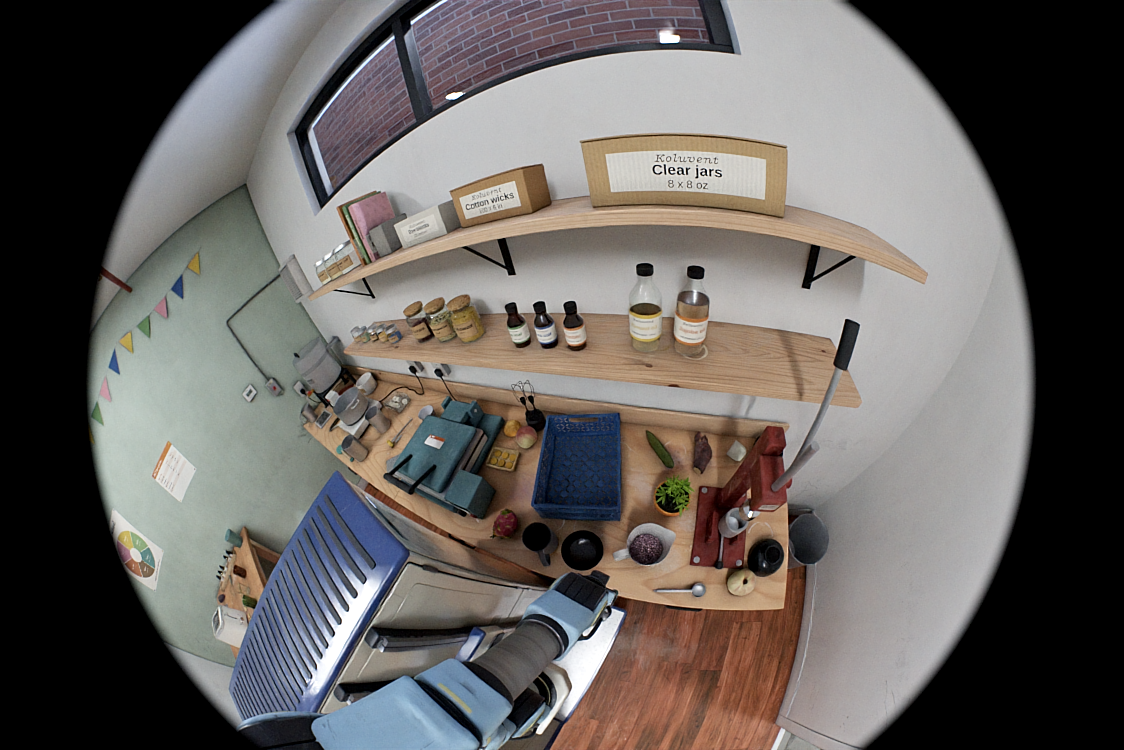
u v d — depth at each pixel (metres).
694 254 0.516
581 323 0.577
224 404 0.798
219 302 0.686
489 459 0.981
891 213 0.186
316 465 1.546
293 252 0.948
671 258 0.544
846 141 0.161
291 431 1.344
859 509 0.664
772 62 0.129
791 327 0.524
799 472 0.901
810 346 0.477
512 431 1.040
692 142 0.230
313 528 0.274
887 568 0.320
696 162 0.248
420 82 0.356
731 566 0.540
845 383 0.377
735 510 0.547
